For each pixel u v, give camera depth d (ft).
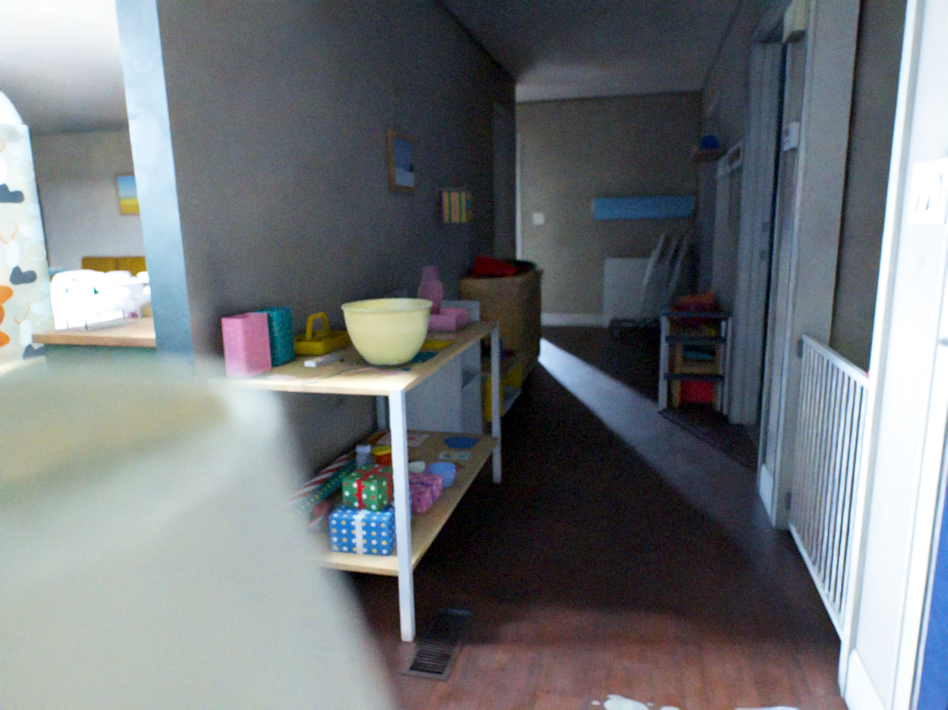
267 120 6.958
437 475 7.526
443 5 12.708
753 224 11.530
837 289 7.498
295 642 0.525
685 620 6.286
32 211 7.352
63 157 28.125
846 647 5.175
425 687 5.444
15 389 0.830
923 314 4.087
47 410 0.852
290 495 0.607
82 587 0.376
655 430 11.982
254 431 0.559
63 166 28.215
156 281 5.866
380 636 6.132
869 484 4.864
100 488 0.915
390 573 5.954
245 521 0.501
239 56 6.450
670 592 6.763
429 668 5.692
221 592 0.457
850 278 7.443
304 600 0.560
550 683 5.463
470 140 14.941
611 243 23.256
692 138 21.937
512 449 11.124
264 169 6.931
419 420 10.256
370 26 9.436
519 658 5.784
